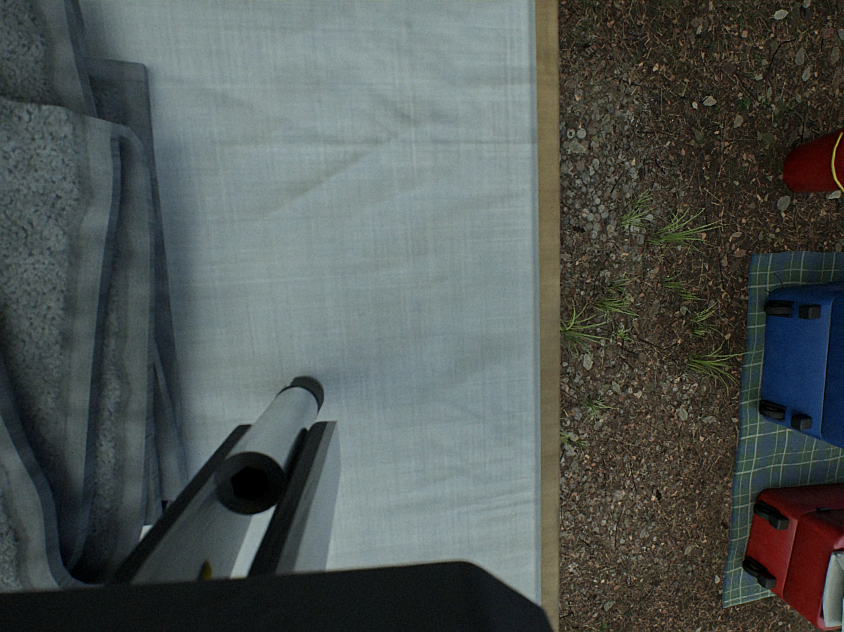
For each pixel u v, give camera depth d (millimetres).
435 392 151
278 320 138
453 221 143
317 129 131
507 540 166
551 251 151
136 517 119
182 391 136
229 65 124
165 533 66
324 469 88
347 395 146
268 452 81
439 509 159
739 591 1209
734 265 1036
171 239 128
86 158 100
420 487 156
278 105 128
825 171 914
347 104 131
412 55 132
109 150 100
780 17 956
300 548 64
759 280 1052
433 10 131
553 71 141
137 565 59
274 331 138
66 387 108
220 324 135
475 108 138
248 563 149
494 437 158
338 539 153
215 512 79
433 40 133
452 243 144
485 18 134
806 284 1082
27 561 99
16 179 99
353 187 135
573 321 890
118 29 117
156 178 124
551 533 170
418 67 133
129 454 117
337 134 132
